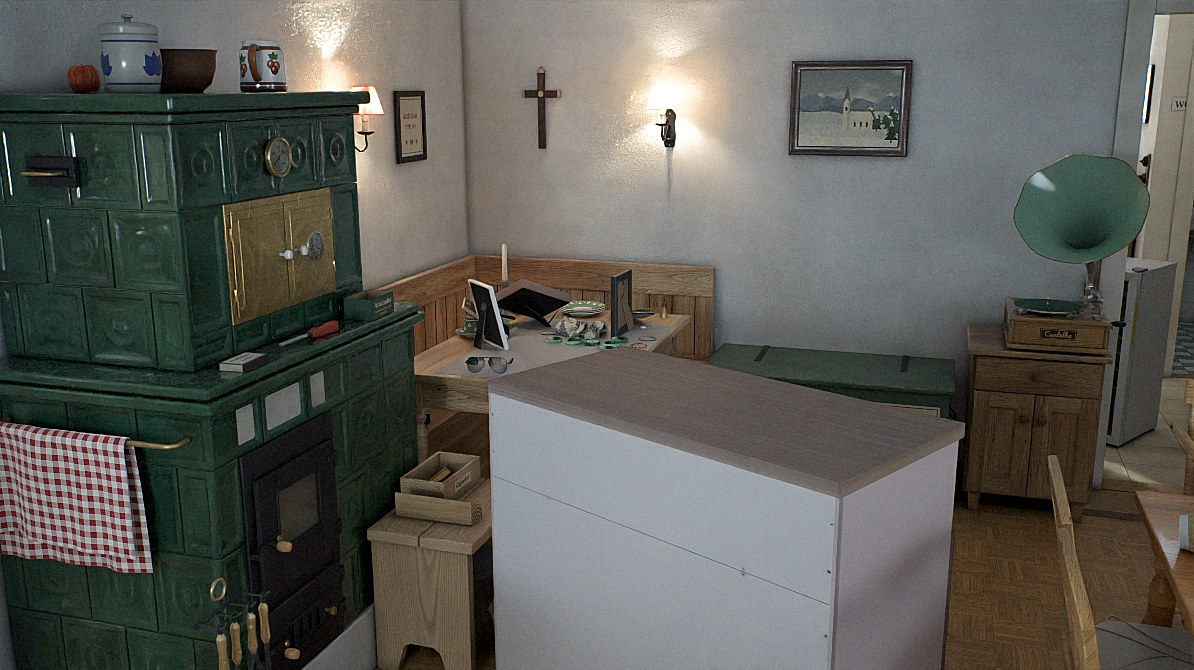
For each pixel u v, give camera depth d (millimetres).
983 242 4599
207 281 2595
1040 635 3453
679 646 2313
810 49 4641
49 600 2740
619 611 2430
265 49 2983
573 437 2440
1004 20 4384
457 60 5085
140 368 2599
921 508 2202
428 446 4089
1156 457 5073
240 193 2686
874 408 2389
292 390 2775
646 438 2274
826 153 4689
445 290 4981
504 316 4203
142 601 2643
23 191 2601
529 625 2674
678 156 4922
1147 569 3917
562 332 4193
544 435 2511
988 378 4274
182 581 2586
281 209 2835
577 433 2428
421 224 4850
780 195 4819
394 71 4522
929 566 2274
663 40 4826
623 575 2400
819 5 4590
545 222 5194
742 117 4794
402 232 4686
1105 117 4350
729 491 2139
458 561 3094
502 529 2686
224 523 2545
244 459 2581
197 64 2790
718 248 4960
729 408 2391
